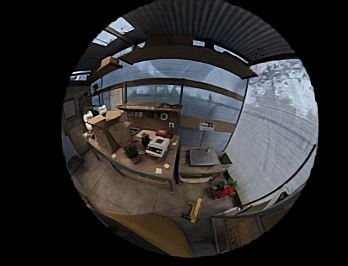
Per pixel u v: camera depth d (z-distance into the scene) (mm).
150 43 306
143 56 449
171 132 1122
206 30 290
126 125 558
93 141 368
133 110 906
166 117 933
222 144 1527
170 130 1104
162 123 1042
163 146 624
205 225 318
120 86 721
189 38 323
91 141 340
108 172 601
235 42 344
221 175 1257
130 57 375
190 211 554
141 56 437
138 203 458
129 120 978
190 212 529
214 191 901
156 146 610
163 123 1043
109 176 550
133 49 297
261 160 559
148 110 932
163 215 423
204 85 875
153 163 549
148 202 546
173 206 602
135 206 387
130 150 427
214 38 408
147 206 477
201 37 441
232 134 1311
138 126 1043
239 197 616
